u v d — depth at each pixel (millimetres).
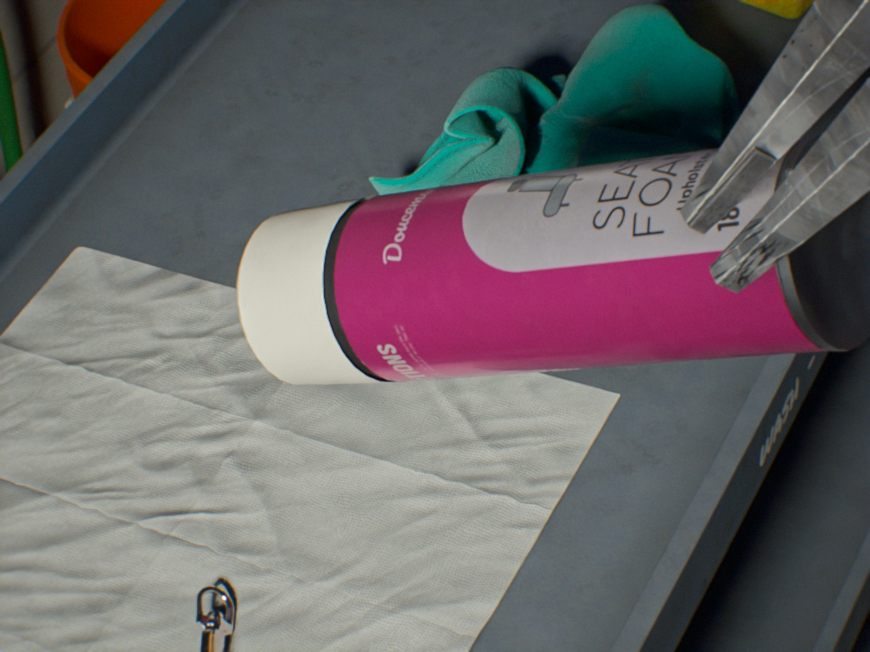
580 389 1112
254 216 1238
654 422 1091
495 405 1110
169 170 1276
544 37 1328
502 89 1174
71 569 1063
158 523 1075
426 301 720
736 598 1410
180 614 1035
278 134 1289
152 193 1263
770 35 1305
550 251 689
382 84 1312
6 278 1225
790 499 1465
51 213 1258
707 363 1116
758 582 1417
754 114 639
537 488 1067
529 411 1105
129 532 1074
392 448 1097
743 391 1099
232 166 1272
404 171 1251
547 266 689
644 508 1051
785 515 1455
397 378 758
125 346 1172
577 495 1062
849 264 681
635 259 669
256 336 771
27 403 1149
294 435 1111
